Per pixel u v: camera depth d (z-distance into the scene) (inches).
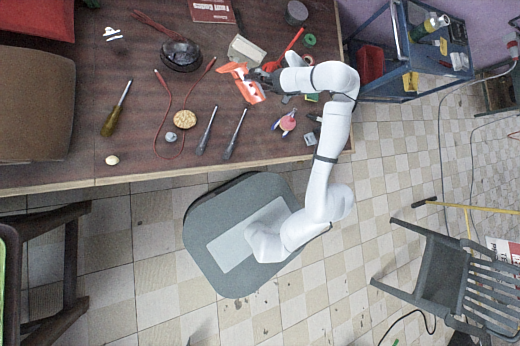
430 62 48.98
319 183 21.11
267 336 50.17
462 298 62.78
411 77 73.43
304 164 61.26
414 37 44.55
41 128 22.01
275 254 31.10
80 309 33.57
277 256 31.28
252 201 42.36
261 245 30.78
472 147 110.26
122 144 27.43
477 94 121.07
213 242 37.71
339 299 60.98
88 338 35.63
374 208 72.04
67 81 24.05
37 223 25.81
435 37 51.58
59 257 35.34
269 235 32.23
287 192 46.23
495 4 59.38
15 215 30.36
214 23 35.37
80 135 25.50
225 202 39.90
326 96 44.88
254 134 36.31
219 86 34.49
